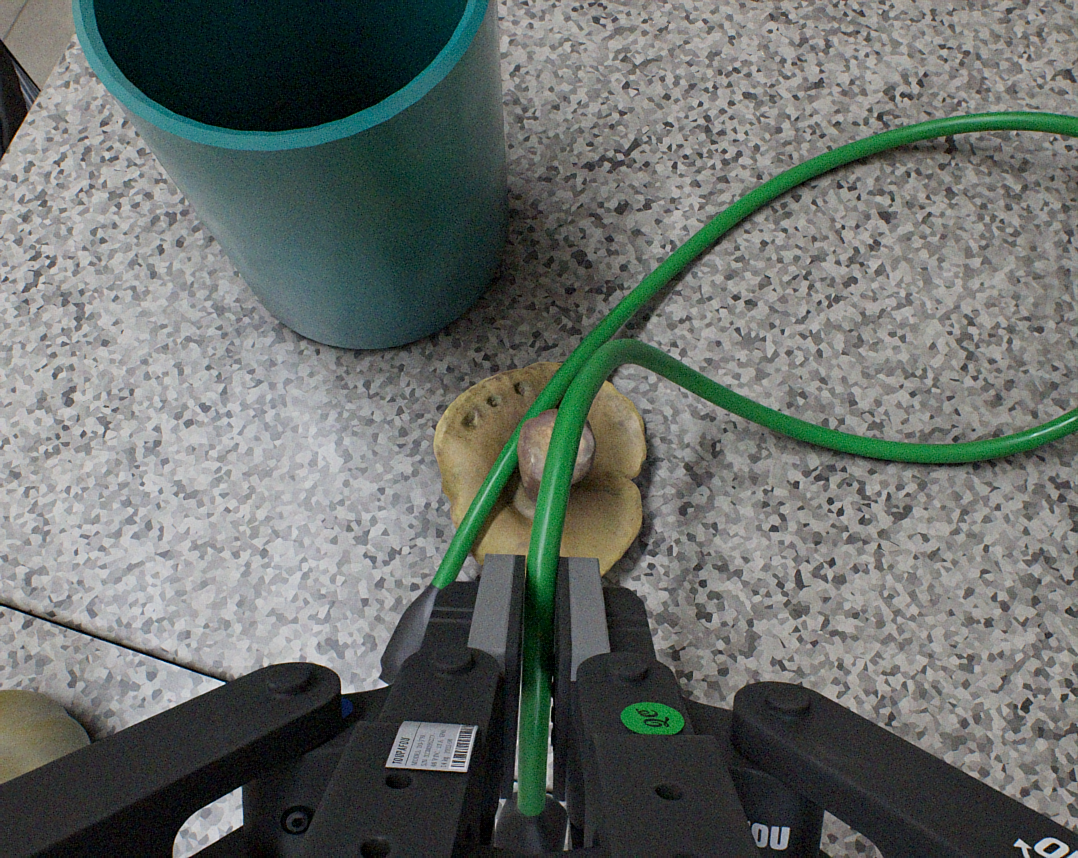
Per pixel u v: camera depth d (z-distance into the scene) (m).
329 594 0.237
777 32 0.289
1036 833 0.086
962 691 0.227
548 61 0.287
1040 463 0.245
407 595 0.237
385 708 0.103
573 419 0.156
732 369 0.255
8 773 0.197
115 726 0.228
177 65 0.215
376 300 0.227
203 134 0.167
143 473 0.248
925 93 0.281
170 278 0.266
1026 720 0.225
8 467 0.249
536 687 0.151
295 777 0.103
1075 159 0.273
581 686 0.109
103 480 0.247
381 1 0.232
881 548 0.239
